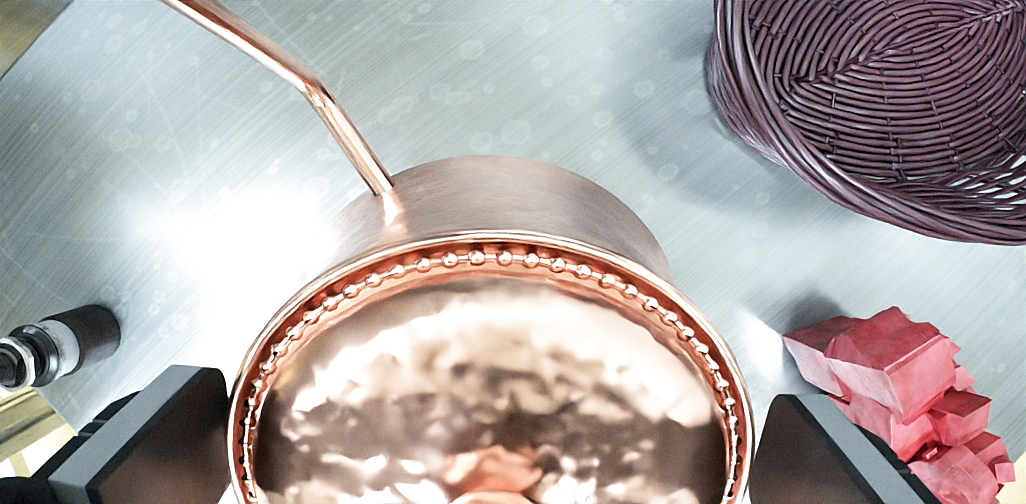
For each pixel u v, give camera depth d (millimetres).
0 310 236
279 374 87
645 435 84
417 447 82
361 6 222
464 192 157
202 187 232
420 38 226
